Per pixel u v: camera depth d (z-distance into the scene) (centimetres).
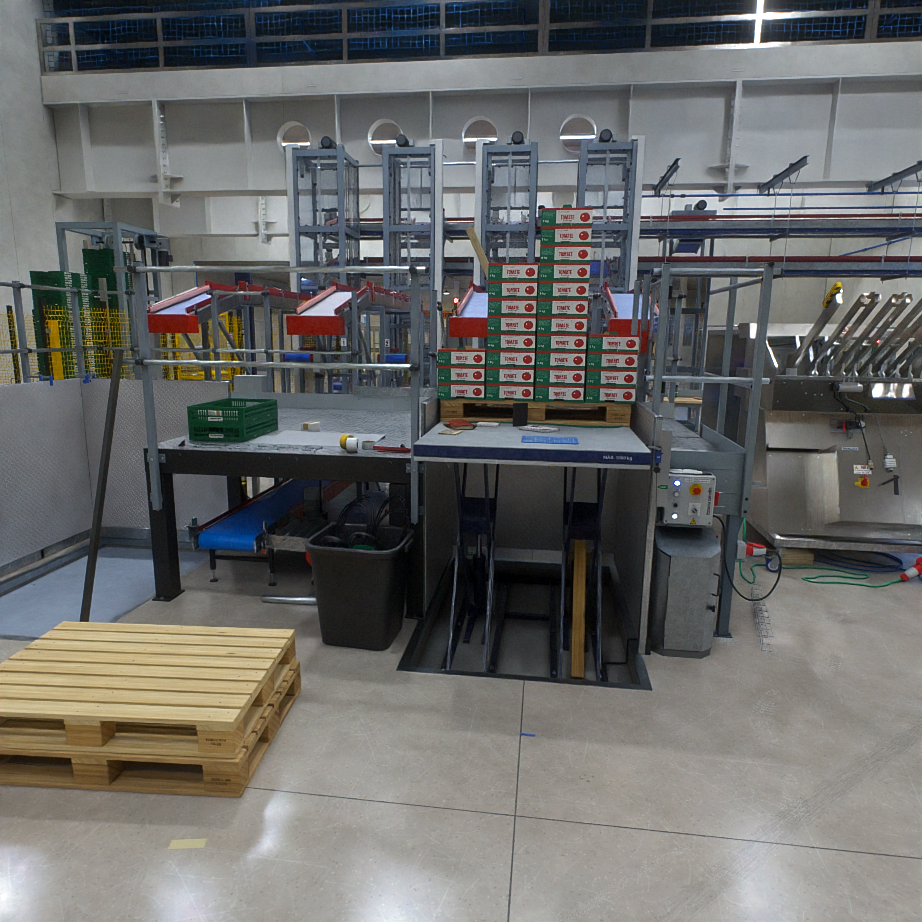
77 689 272.6
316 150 1030.6
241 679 282.2
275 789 261.4
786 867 226.3
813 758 285.2
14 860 224.9
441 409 424.3
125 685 276.2
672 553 363.9
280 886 215.8
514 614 458.5
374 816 247.6
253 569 501.7
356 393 635.4
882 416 531.0
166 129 1369.1
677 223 1120.8
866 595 466.9
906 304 444.2
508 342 409.9
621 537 472.6
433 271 1042.5
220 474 420.9
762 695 334.8
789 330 620.5
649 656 373.9
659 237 1181.8
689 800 258.3
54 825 241.0
